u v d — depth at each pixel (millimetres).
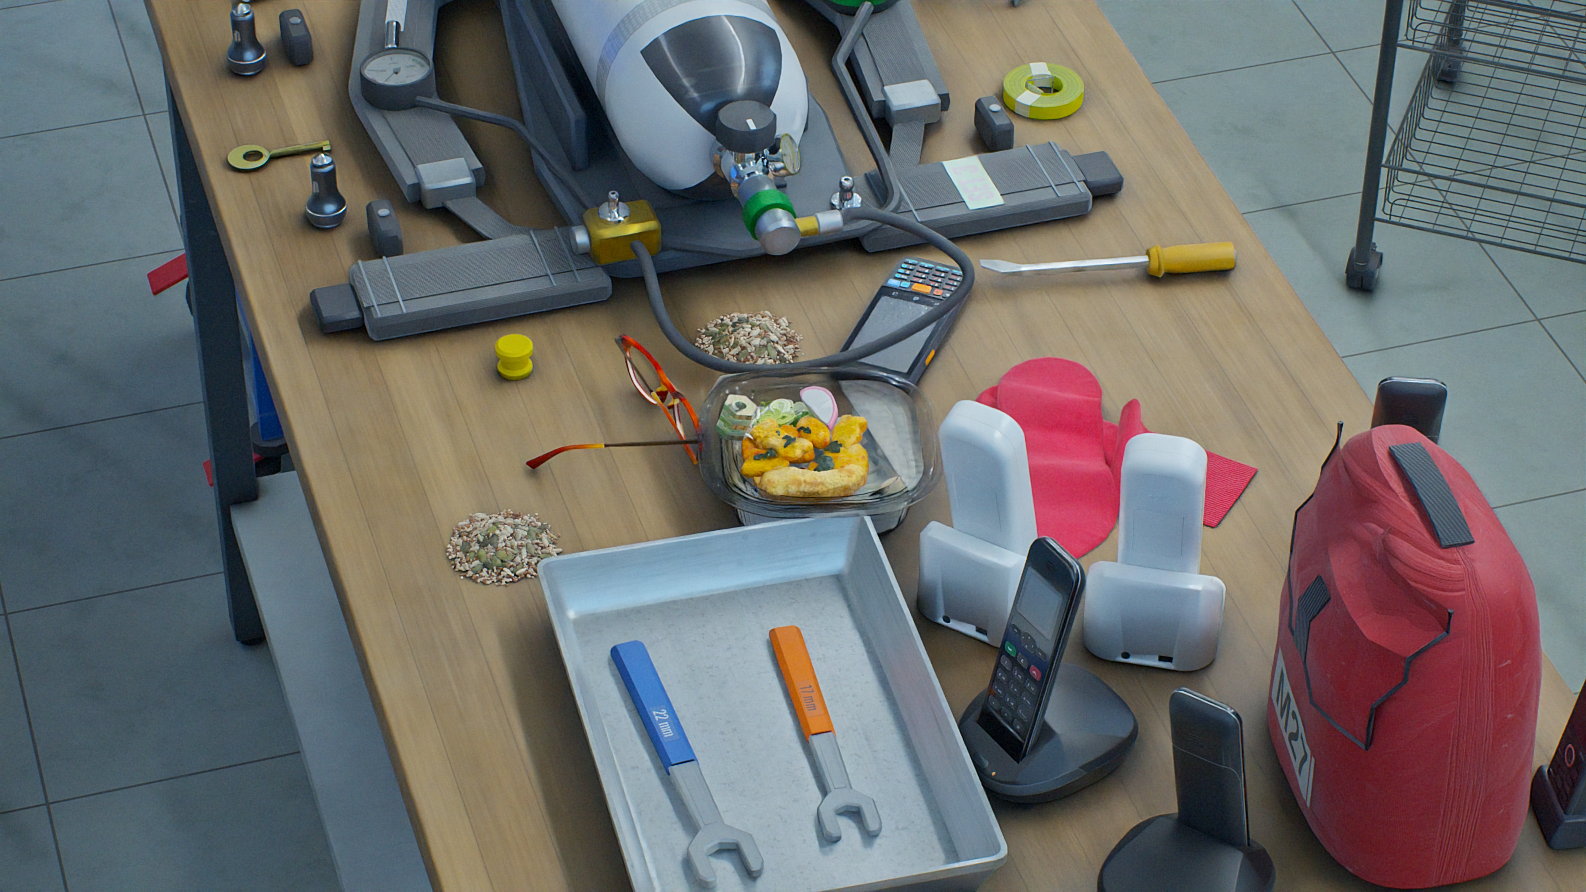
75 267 4452
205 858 3690
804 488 2691
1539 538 4083
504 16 3214
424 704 2583
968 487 2567
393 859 3413
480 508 2747
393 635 2638
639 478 2775
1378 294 4428
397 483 2769
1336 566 2390
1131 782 2528
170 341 4341
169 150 4643
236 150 3095
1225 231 3024
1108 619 2597
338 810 3462
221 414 3728
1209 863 2397
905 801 2507
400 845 3427
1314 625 2400
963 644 2635
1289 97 4753
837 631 2639
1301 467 2791
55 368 4300
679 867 2457
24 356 4317
